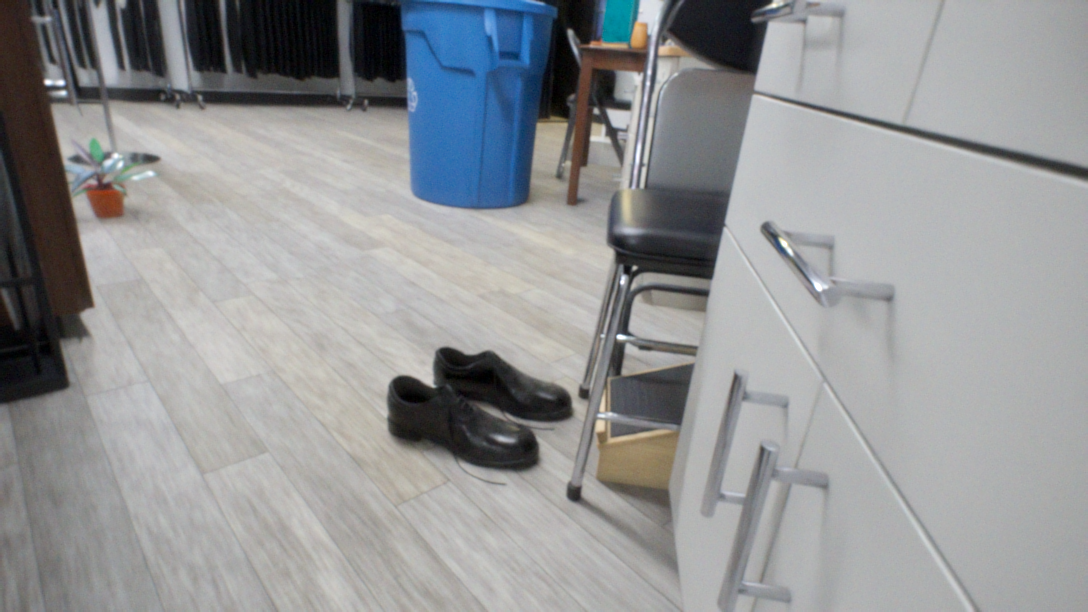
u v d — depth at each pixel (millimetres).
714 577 620
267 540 869
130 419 1100
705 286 1782
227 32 5069
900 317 322
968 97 288
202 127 4065
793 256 370
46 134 1194
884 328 337
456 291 1796
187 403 1159
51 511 888
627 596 833
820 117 483
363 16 5483
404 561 855
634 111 2253
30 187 1205
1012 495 227
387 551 869
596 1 6203
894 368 321
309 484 982
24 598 757
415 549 876
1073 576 197
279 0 5065
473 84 2482
